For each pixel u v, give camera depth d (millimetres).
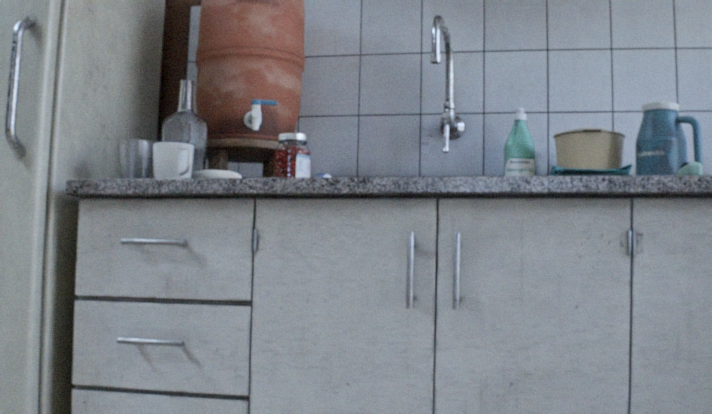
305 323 1879
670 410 1713
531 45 2405
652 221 1758
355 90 2490
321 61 2519
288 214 1911
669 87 2319
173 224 1961
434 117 2438
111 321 1968
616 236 1770
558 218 1797
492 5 2438
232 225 1933
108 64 2269
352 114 2485
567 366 1763
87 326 1979
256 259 1915
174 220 1962
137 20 2415
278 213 1915
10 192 1981
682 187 1717
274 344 1888
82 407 1962
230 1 2251
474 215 1832
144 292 1959
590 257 1776
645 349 1736
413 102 2454
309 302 1882
